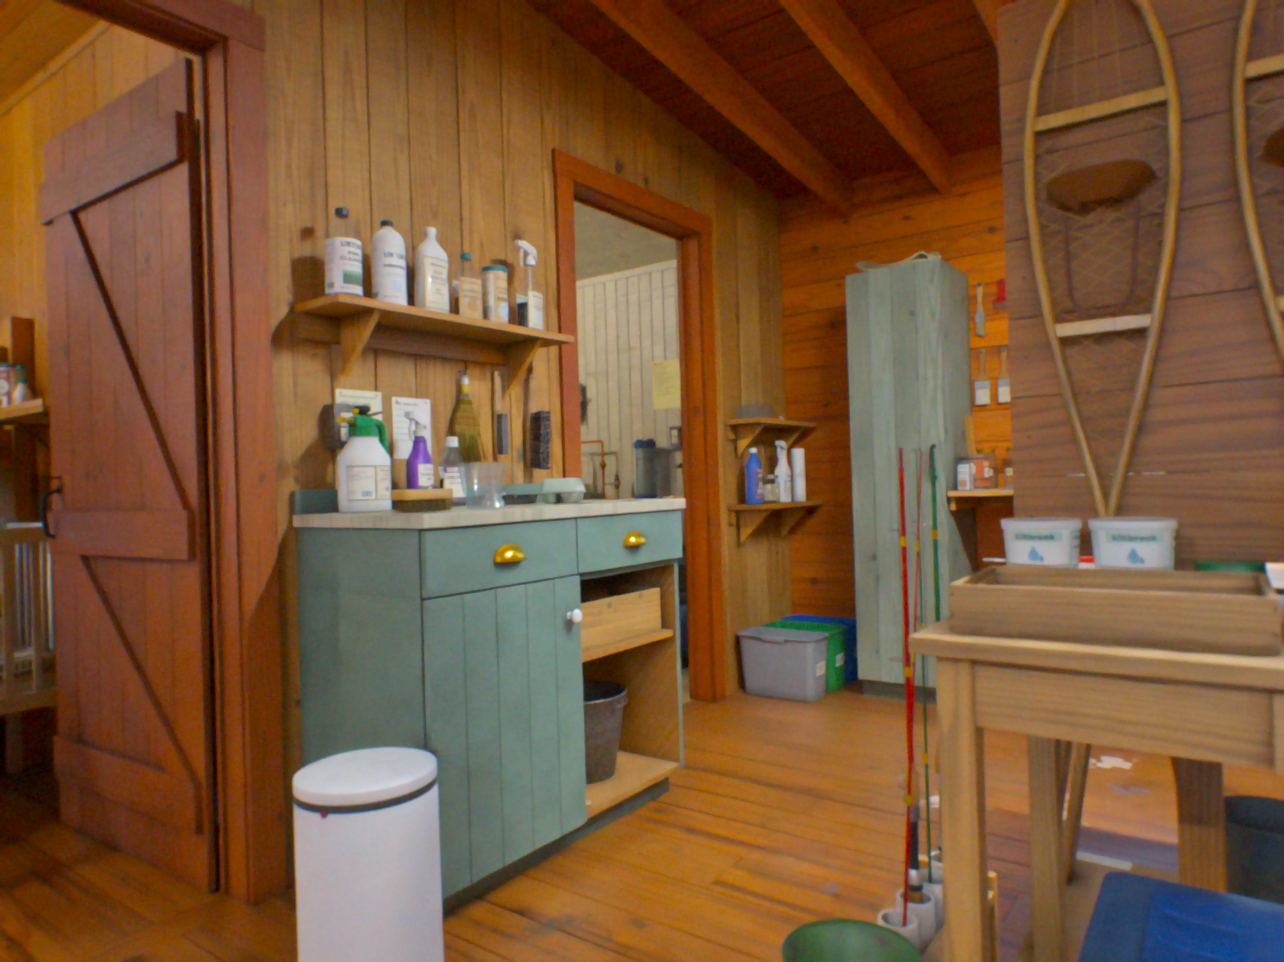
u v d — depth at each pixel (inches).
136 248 84.60
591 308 195.67
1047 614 39.82
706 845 85.91
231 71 76.46
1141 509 55.11
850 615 158.71
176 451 80.60
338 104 86.21
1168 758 107.30
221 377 77.57
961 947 40.94
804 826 89.87
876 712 132.15
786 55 119.20
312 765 62.80
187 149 78.76
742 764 109.98
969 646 39.59
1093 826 87.62
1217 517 52.66
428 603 69.66
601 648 90.47
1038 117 57.71
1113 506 53.73
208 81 78.26
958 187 145.82
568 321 113.13
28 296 120.84
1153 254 54.52
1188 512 53.57
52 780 112.03
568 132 115.41
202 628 78.60
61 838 92.68
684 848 85.34
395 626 72.01
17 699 97.98
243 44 77.45
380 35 90.64
